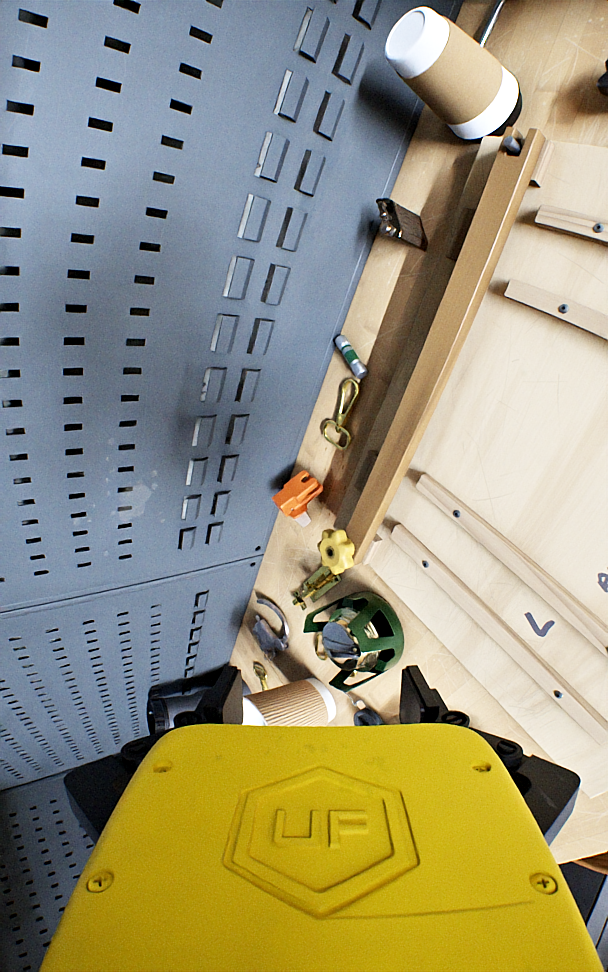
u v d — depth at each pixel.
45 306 0.227
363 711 0.426
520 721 0.261
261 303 0.329
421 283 0.315
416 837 0.058
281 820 0.064
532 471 0.246
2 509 0.296
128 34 0.144
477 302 0.243
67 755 0.665
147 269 0.255
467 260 0.234
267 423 0.426
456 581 0.298
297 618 0.539
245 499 0.484
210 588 0.563
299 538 0.510
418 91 0.198
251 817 0.065
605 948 0.311
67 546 0.366
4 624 0.370
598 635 0.206
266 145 0.296
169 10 0.144
